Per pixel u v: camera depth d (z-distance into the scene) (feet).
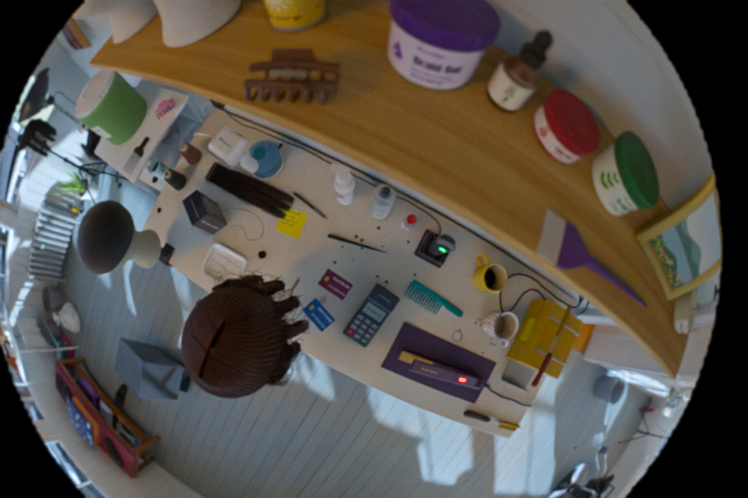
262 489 5.208
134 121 2.647
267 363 1.624
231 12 0.867
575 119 0.696
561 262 0.755
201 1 0.718
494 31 0.570
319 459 5.368
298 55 0.720
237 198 2.998
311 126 0.825
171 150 3.731
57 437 2.289
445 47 0.621
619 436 5.138
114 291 5.782
